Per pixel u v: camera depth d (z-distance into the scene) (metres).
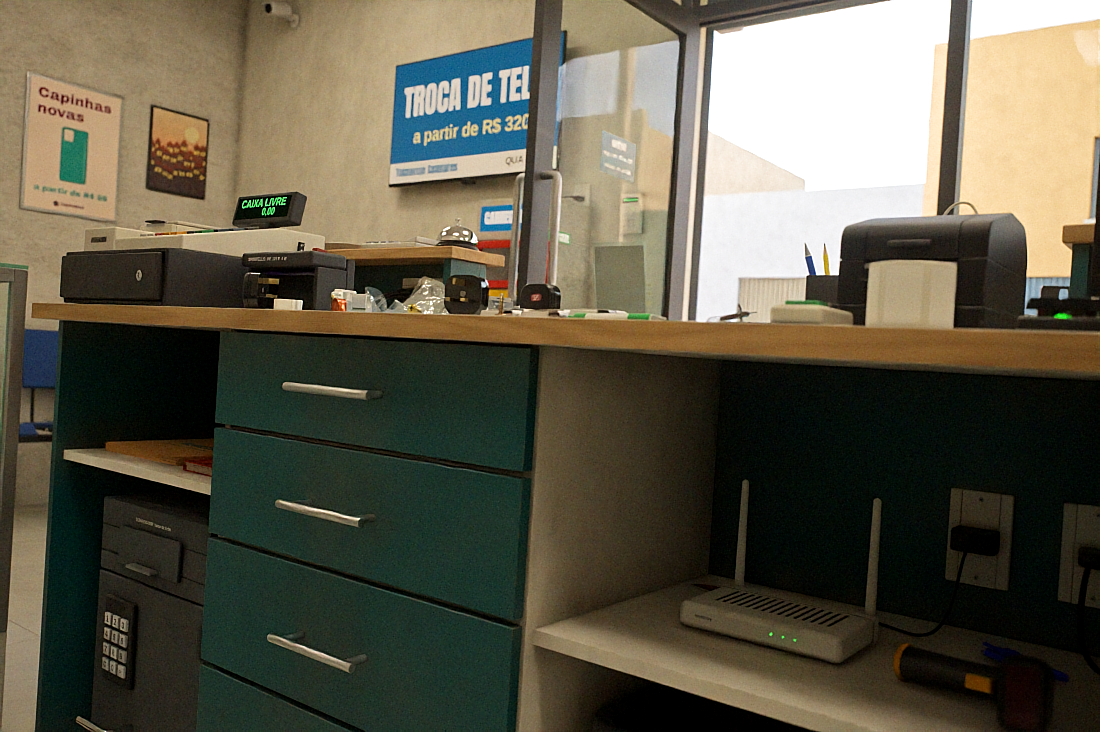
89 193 4.403
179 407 1.961
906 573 1.231
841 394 1.292
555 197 2.588
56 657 1.784
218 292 1.595
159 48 4.652
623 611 1.164
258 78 4.947
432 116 4.022
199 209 4.876
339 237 4.496
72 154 4.331
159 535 1.620
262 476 1.329
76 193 4.355
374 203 4.349
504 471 1.078
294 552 1.279
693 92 3.297
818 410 1.312
